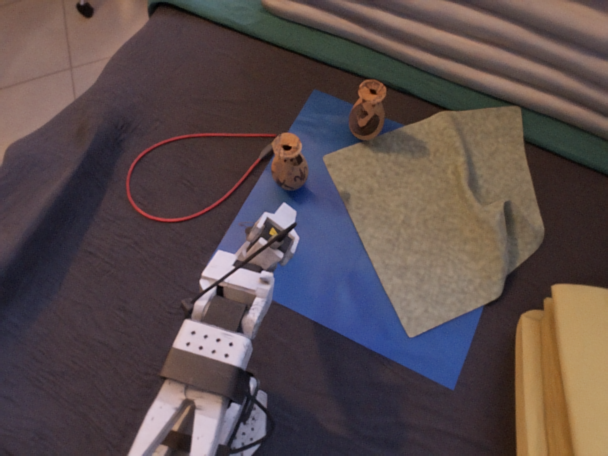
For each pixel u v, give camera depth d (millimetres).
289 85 630
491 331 498
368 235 538
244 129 603
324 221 550
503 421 463
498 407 468
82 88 1438
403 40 589
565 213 550
